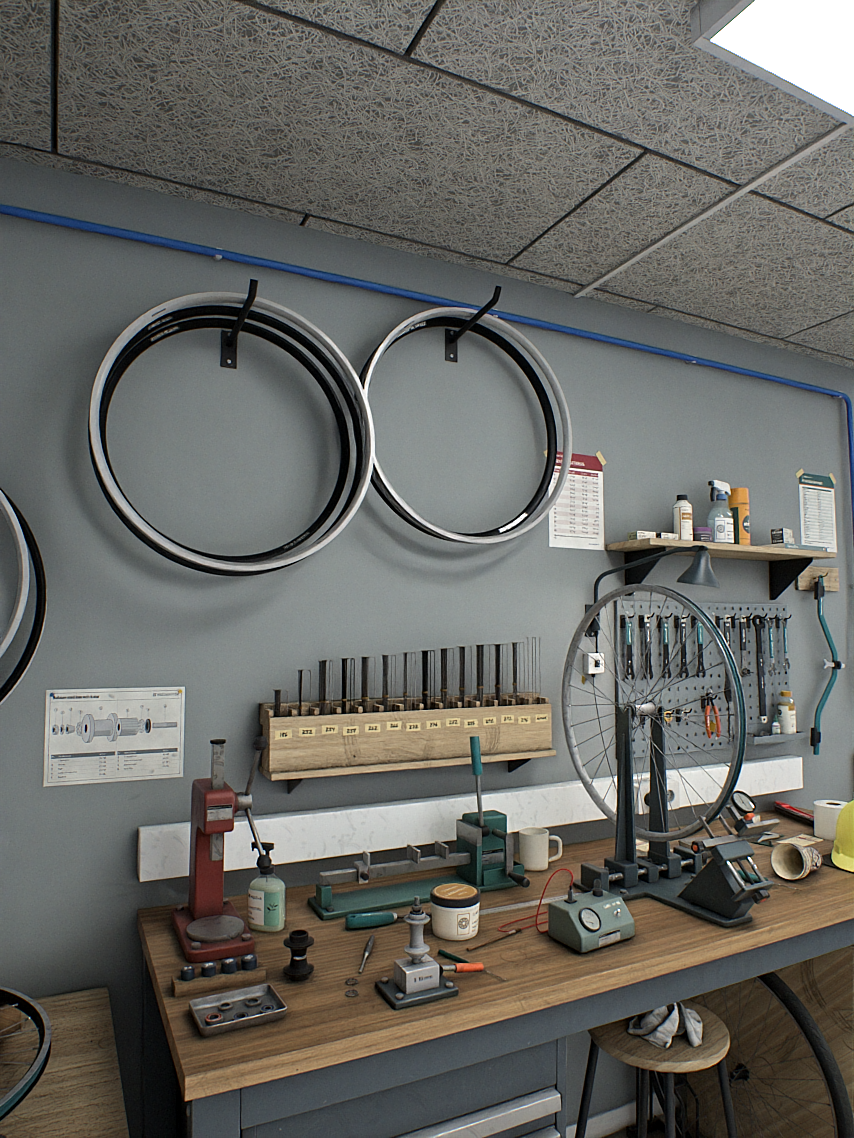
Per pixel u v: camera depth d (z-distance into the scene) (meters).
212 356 1.820
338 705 1.850
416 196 1.814
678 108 1.487
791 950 1.585
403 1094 1.195
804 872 1.799
